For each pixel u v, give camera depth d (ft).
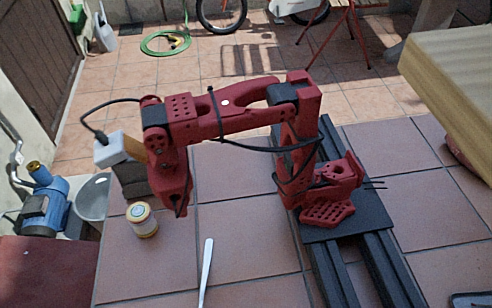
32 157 5.392
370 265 1.660
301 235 1.674
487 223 1.862
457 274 1.677
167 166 1.242
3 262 2.695
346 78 7.414
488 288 1.628
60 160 6.022
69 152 6.149
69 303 2.736
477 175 2.039
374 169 2.141
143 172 1.892
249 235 1.856
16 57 5.440
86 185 4.744
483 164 0.387
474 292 1.589
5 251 2.753
